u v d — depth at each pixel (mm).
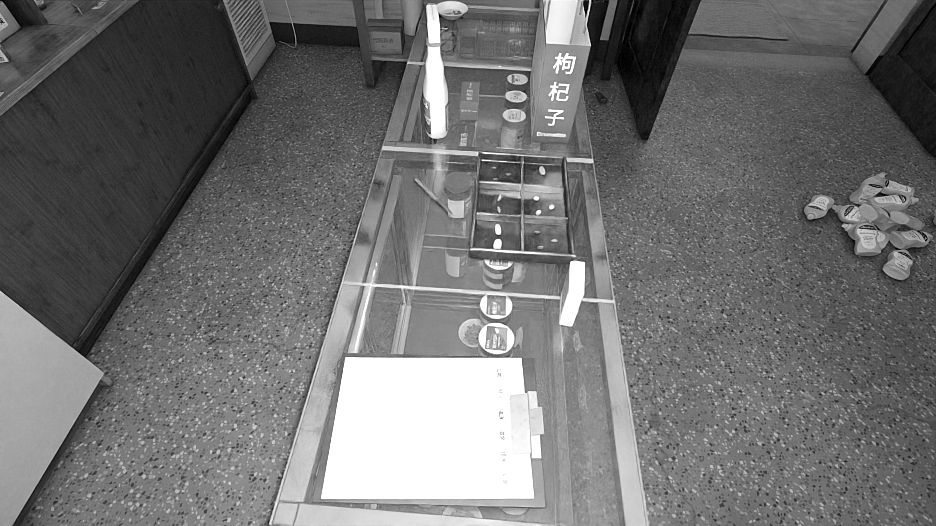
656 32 2629
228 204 2380
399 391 732
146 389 1759
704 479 1602
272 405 1731
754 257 2234
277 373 1811
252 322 1950
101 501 1519
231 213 2341
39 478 1473
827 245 2293
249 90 2876
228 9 2764
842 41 3641
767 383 1829
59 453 1595
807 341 1951
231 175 2518
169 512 1504
